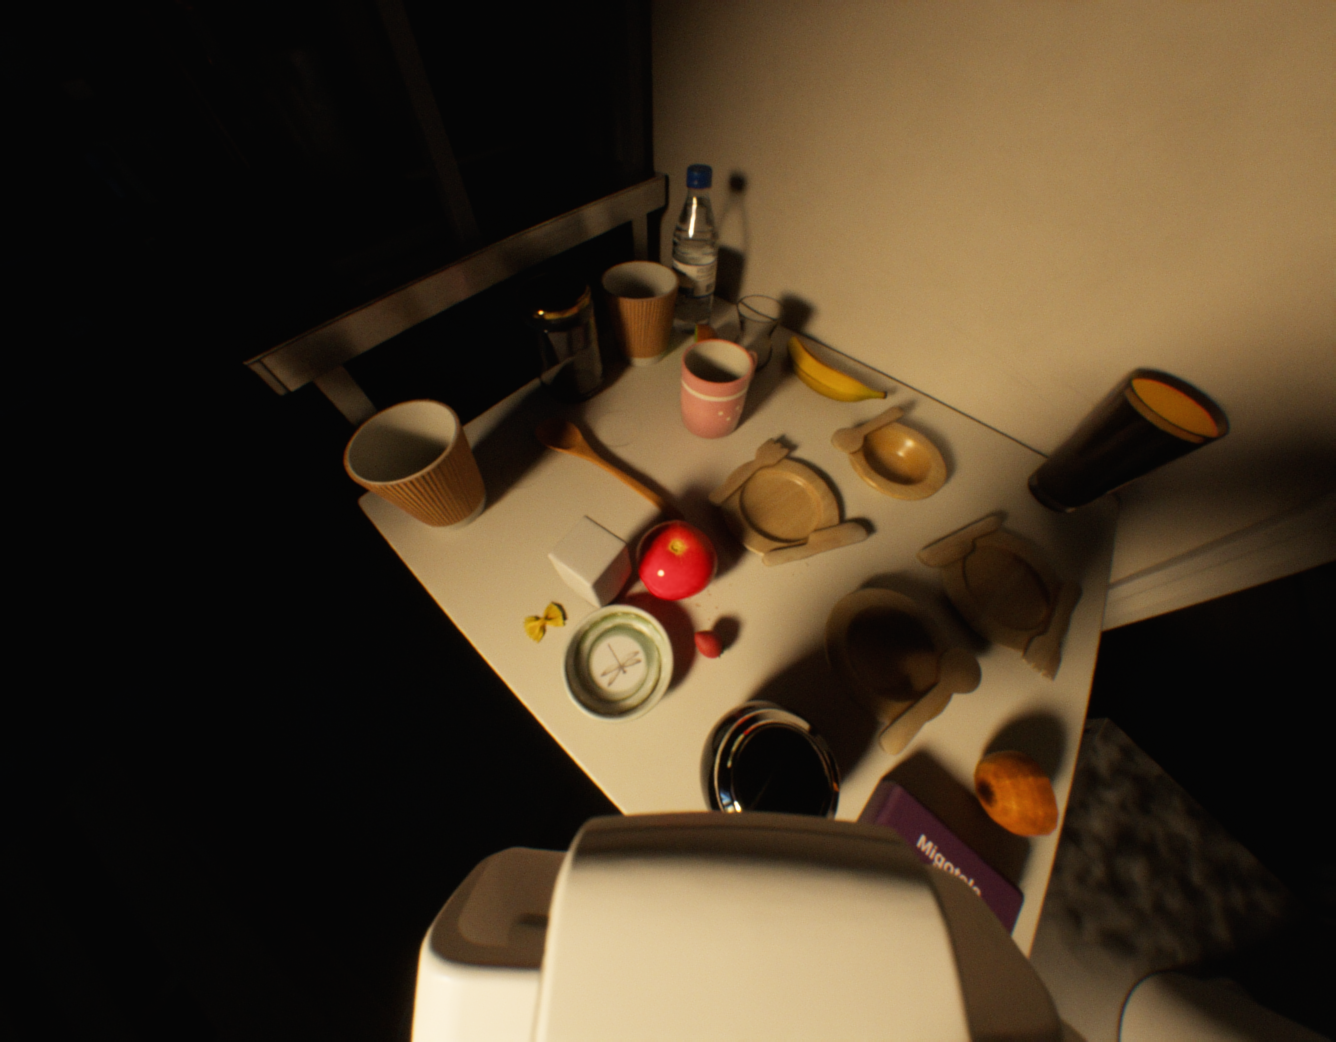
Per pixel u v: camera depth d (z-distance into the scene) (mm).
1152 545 468
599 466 451
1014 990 93
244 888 723
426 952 101
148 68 456
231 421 1495
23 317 1368
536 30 561
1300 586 1144
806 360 528
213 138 532
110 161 470
